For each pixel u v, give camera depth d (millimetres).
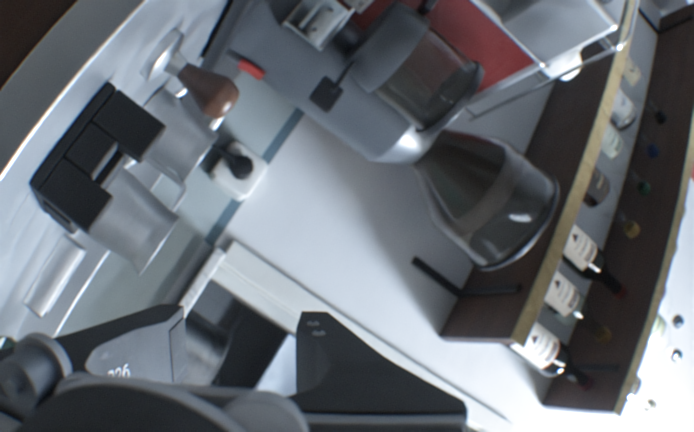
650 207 1296
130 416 76
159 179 933
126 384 87
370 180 1121
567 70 922
